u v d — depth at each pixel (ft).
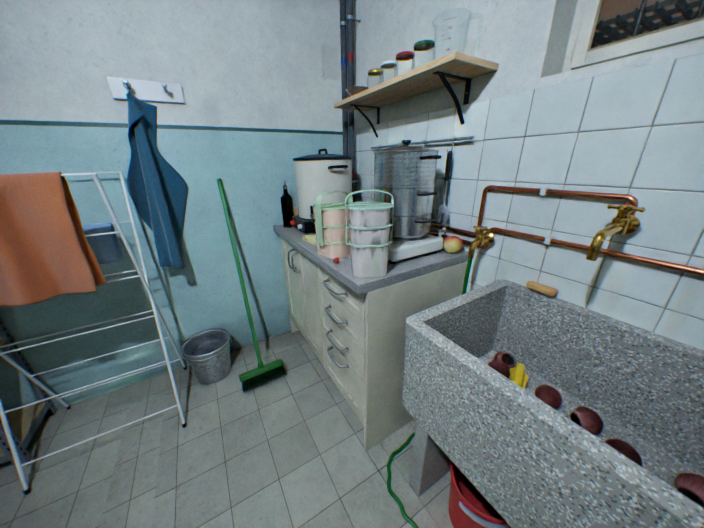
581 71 2.380
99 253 4.015
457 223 3.884
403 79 3.266
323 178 4.581
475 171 3.471
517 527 1.892
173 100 4.245
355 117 5.609
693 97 1.868
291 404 4.797
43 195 2.758
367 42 4.802
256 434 4.269
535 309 3.020
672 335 2.201
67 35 3.500
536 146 2.803
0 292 2.822
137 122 3.964
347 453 3.958
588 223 2.551
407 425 4.361
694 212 1.972
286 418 4.532
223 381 5.342
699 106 1.853
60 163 3.843
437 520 3.179
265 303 6.307
